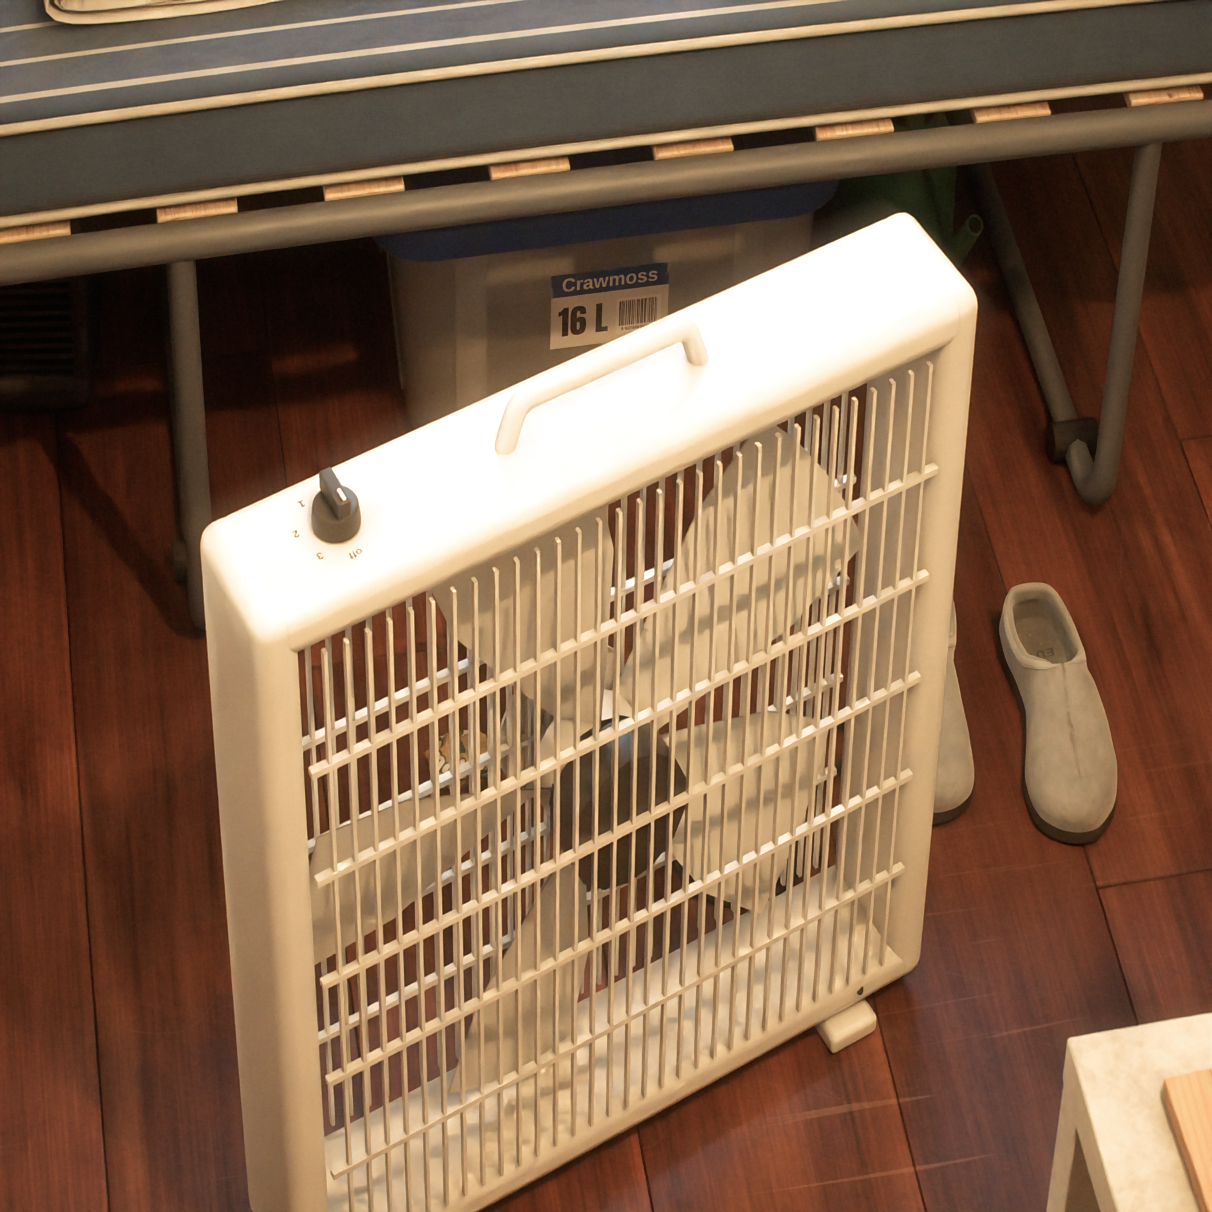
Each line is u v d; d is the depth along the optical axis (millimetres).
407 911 2485
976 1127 2367
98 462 2784
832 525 2207
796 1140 2358
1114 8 2462
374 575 1942
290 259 2952
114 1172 2330
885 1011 2432
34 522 2738
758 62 2430
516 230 2661
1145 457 2807
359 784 2564
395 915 2193
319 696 2621
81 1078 2381
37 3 2421
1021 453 2807
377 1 2425
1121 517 2761
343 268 2945
